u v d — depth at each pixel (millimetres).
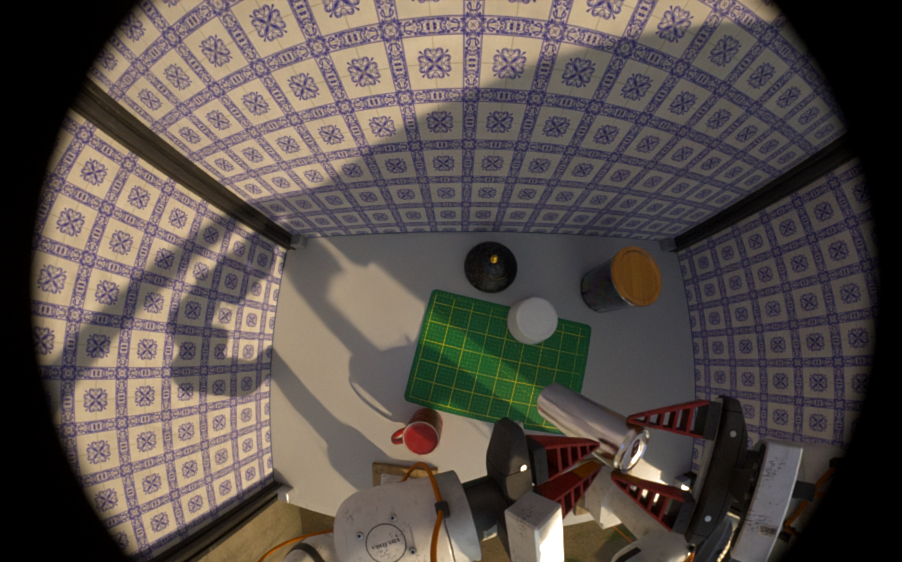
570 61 181
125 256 180
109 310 152
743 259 354
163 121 168
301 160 331
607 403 497
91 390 105
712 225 421
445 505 117
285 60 164
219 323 387
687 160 278
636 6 104
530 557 78
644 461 444
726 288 408
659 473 428
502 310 567
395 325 569
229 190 368
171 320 269
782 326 248
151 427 190
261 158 307
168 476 188
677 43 121
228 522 251
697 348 496
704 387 449
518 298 576
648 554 183
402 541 99
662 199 400
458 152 342
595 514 368
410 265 607
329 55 173
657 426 154
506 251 537
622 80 187
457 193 454
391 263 611
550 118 264
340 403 522
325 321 577
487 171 386
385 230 616
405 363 545
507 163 363
